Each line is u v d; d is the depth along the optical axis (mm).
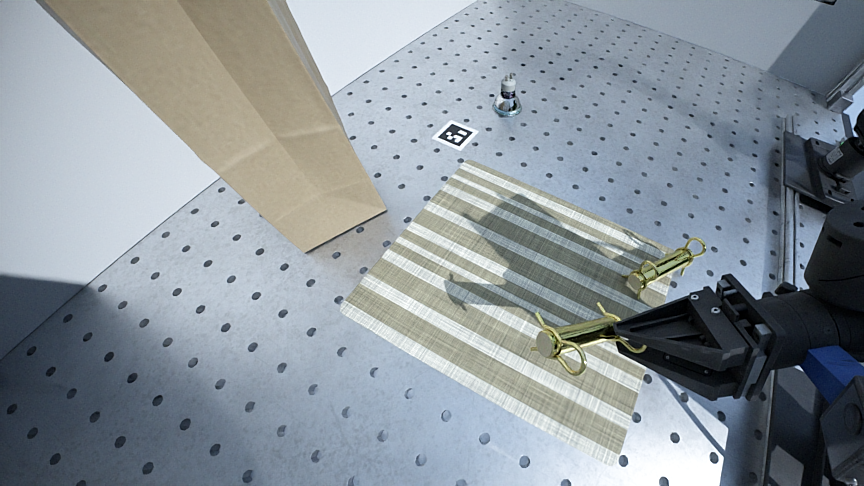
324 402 307
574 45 697
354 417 303
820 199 480
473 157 489
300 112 265
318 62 487
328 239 394
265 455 279
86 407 281
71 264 319
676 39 765
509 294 379
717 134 578
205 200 412
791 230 446
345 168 335
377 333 343
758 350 190
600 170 499
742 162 544
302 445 287
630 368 347
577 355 350
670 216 464
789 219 458
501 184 464
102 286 343
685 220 463
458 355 339
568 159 505
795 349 202
